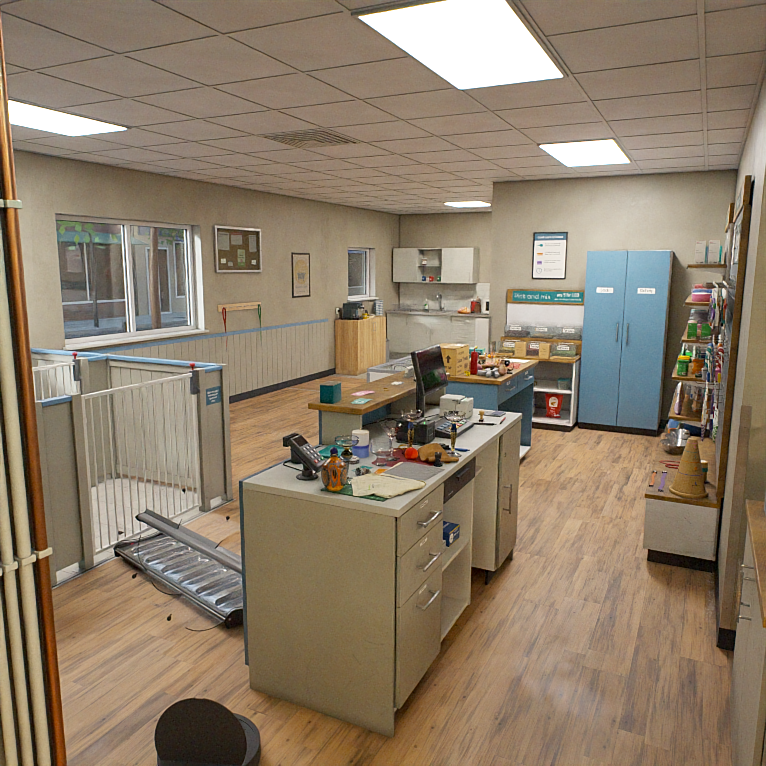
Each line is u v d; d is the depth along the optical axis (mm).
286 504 2500
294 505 2484
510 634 3138
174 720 2204
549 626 3209
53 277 5960
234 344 8325
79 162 6110
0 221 1306
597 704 2639
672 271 6878
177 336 7421
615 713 2586
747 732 1851
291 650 2599
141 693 2695
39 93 3753
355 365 10484
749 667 1942
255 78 3434
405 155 5809
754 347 2793
